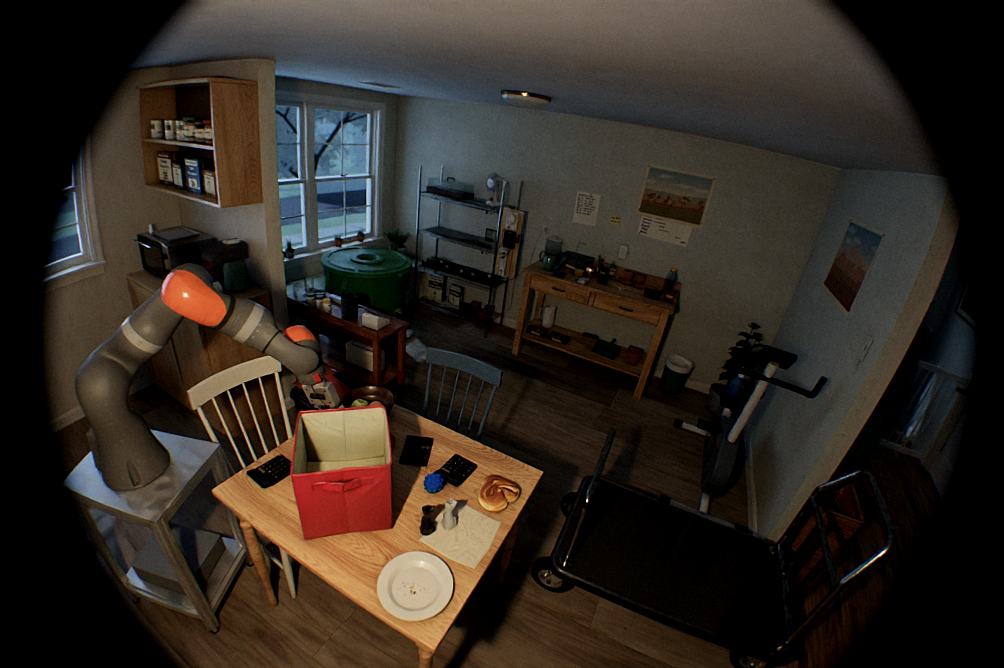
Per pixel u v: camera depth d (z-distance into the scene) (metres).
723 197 3.156
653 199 3.391
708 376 3.722
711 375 3.707
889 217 1.783
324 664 1.446
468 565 1.181
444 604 1.048
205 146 1.842
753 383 3.561
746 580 1.726
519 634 1.687
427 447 1.585
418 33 1.053
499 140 3.779
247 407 2.458
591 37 0.854
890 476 2.958
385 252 3.392
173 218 2.533
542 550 2.090
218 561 1.590
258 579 1.698
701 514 2.368
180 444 1.399
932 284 1.387
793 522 1.781
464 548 1.231
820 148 1.897
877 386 1.612
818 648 1.681
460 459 1.549
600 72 1.259
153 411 2.486
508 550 1.728
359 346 2.528
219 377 1.560
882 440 3.230
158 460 1.260
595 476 1.662
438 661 1.539
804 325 2.682
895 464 3.112
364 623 1.626
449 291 4.408
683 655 1.662
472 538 1.267
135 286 2.257
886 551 1.166
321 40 1.267
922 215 1.446
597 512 2.002
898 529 2.425
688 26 0.648
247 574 1.706
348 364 2.620
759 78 0.883
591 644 1.680
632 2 0.591
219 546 1.595
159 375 2.560
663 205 3.374
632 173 3.391
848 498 2.122
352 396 1.728
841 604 1.909
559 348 3.687
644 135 3.243
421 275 4.675
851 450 1.768
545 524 2.241
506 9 0.742
